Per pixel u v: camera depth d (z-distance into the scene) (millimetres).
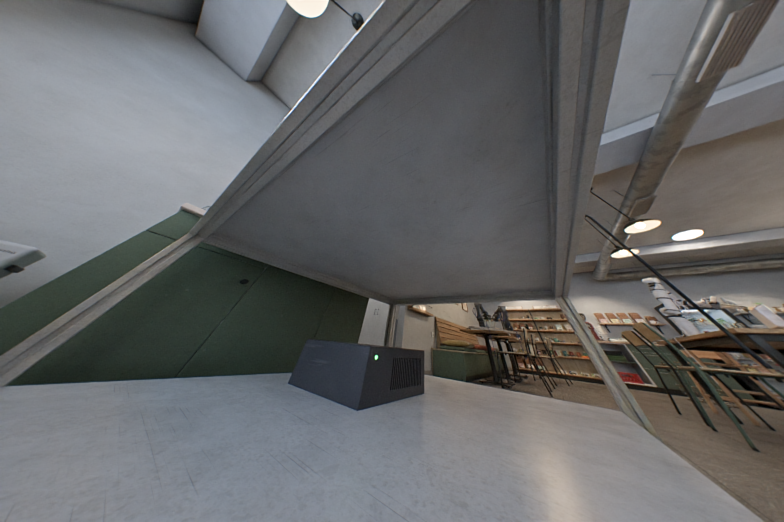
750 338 1080
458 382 842
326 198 451
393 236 582
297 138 288
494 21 188
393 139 306
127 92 983
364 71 210
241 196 413
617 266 4515
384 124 287
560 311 4650
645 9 1255
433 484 196
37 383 404
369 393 416
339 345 529
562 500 192
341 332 1062
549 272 719
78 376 441
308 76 1742
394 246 641
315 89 222
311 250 732
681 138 1551
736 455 849
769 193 2401
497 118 266
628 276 4044
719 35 1063
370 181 391
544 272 723
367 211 482
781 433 1293
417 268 802
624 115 1794
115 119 910
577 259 4137
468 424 367
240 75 1613
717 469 704
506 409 495
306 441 252
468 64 218
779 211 2640
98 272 513
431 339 2609
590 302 4469
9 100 702
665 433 1054
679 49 1398
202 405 333
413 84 240
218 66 1488
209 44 1453
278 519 143
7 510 131
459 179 366
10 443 195
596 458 284
